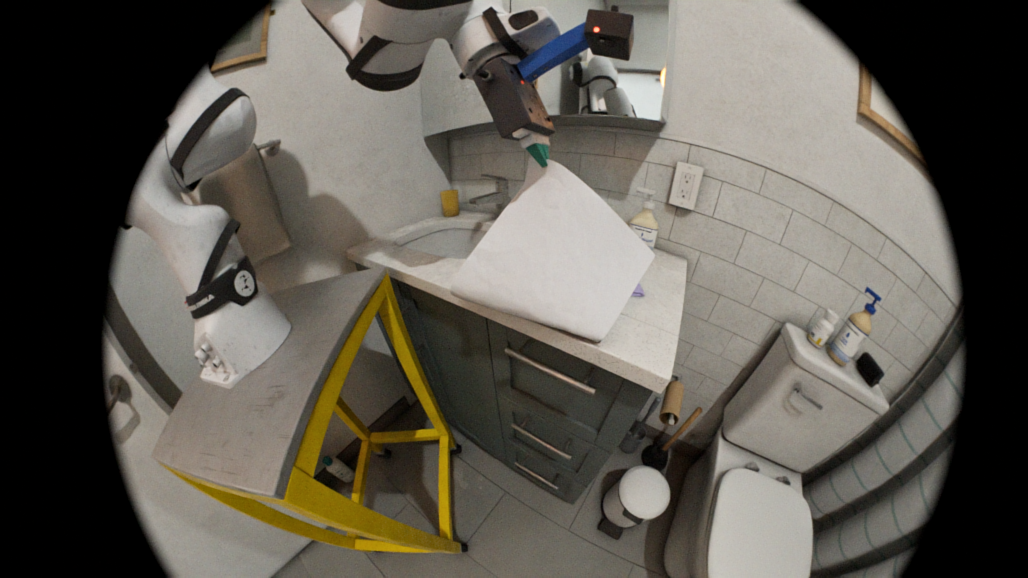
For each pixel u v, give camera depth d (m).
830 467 0.489
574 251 0.283
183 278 0.107
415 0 0.073
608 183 0.591
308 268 0.554
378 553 0.652
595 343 0.304
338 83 0.332
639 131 0.456
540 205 0.277
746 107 0.279
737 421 0.584
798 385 0.393
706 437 0.880
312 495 0.170
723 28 0.168
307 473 0.175
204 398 0.166
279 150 0.319
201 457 0.111
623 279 0.294
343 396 0.822
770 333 0.534
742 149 0.348
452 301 0.418
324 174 0.467
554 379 0.428
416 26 0.104
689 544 0.525
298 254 0.508
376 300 0.412
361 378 0.880
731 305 0.576
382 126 0.528
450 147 0.768
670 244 0.596
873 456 0.267
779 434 0.491
